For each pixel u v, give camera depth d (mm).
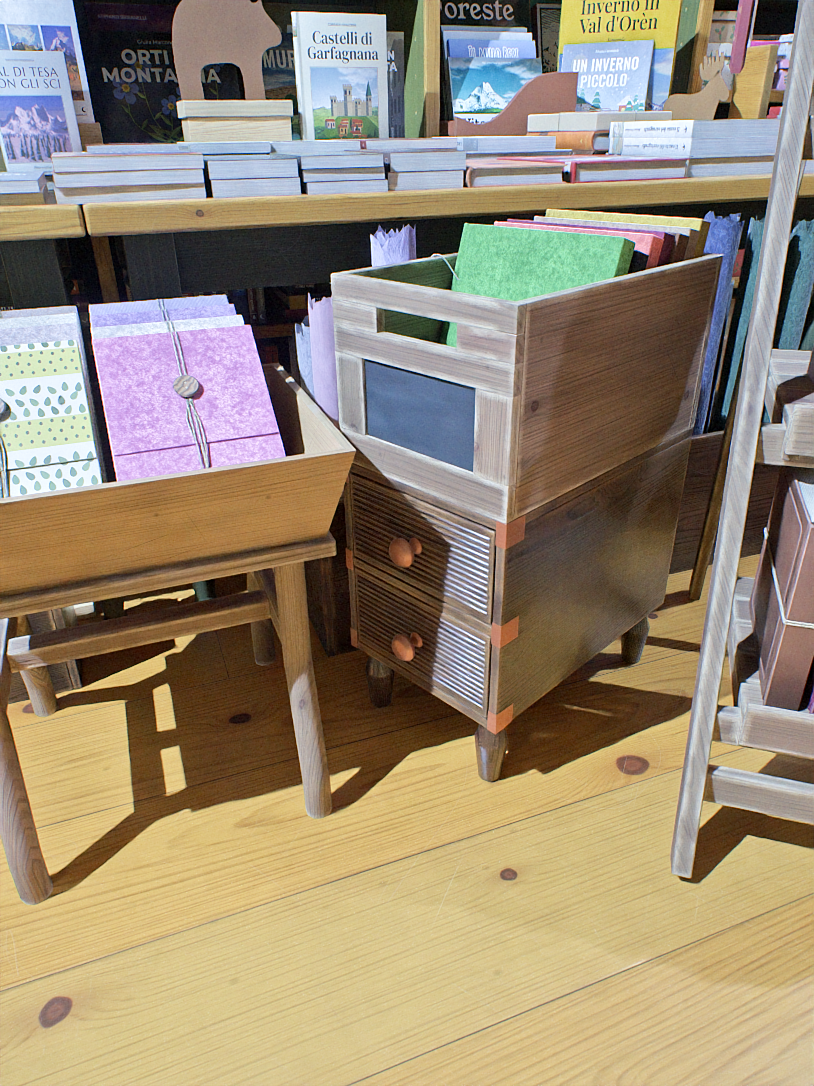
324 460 714
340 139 1364
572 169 1107
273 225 986
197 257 1029
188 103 1307
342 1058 673
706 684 789
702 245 891
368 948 762
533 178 1093
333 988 727
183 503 690
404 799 930
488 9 1709
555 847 866
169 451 766
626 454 887
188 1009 712
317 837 882
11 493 714
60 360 776
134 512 678
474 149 1326
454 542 821
